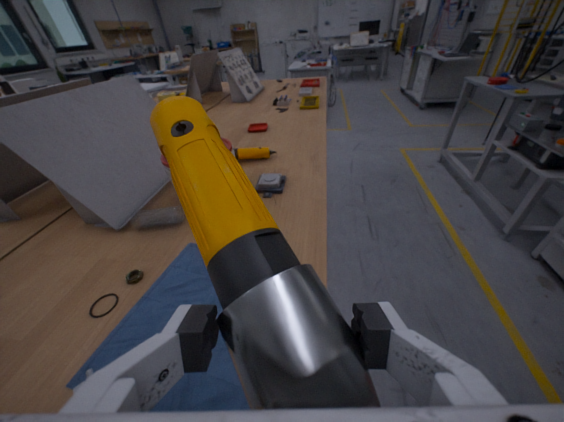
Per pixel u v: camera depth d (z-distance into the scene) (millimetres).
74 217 645
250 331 78
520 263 1403
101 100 657
